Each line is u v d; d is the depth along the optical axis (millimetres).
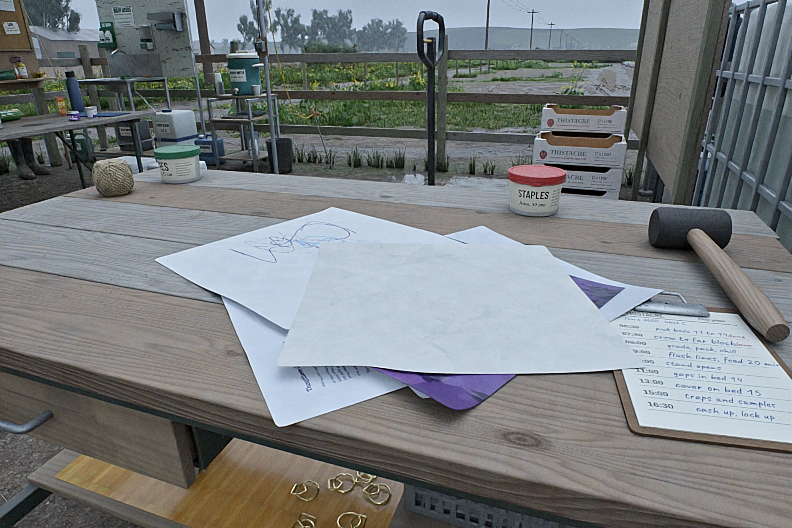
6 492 1331
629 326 537
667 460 364
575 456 370
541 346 505
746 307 533
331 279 657
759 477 347
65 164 5536
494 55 4471
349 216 913
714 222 717
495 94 4593
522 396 436
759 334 520
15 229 876
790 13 1078
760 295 534
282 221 900
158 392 454
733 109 1413
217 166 5023
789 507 323
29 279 675
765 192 1051
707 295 612
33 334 539
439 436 391
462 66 38683
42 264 724
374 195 1058
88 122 2906
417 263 705
